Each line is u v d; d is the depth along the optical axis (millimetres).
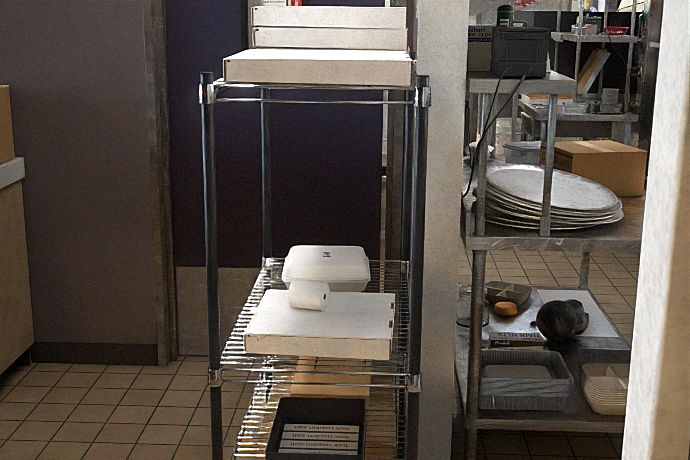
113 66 3695
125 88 3715
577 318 3643
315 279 2425
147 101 3716
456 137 2745
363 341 1988
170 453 3233
